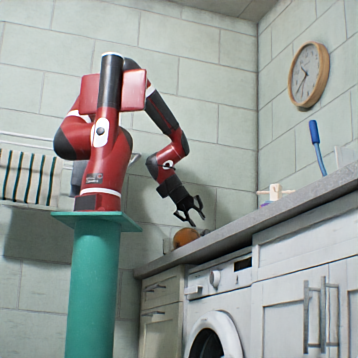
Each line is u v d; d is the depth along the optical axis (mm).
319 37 2744
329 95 2601
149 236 2882
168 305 2409
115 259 1983
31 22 2958
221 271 2030
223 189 3083
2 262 2618
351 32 2493
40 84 2891
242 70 3312
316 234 1473
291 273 1564
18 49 2898
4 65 2856
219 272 2042
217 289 2039
